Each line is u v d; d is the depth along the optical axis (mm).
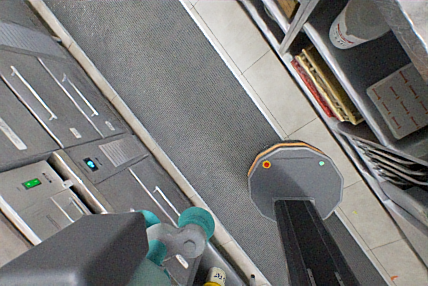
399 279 1281
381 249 1251
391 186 844
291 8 613
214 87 1214
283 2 640
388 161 694
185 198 1495
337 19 476
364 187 1166
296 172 987
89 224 69
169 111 1341
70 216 768
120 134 1257
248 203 1397
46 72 1042
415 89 512
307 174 976
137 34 1237
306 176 980
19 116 791
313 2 427
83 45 1356
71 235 62
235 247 1543
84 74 1394
